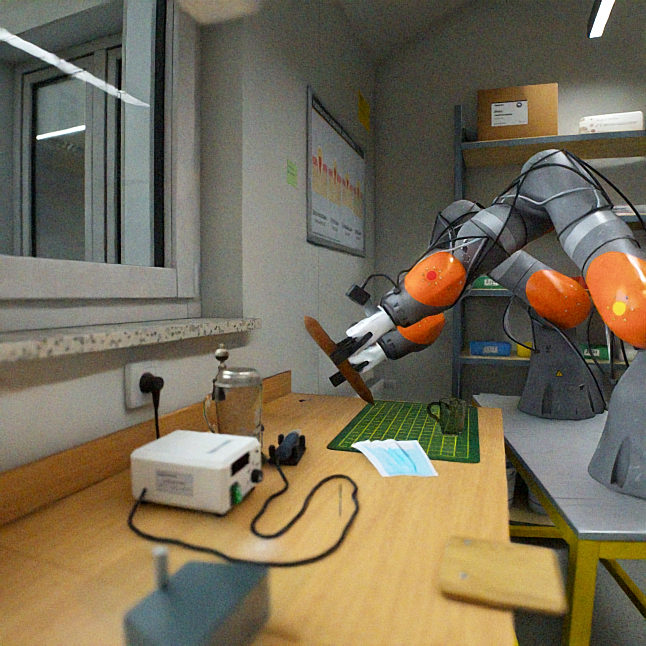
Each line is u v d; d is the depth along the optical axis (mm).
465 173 2266
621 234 936
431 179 2380
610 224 963
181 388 968
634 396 872
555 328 1405
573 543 740
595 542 718
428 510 651
